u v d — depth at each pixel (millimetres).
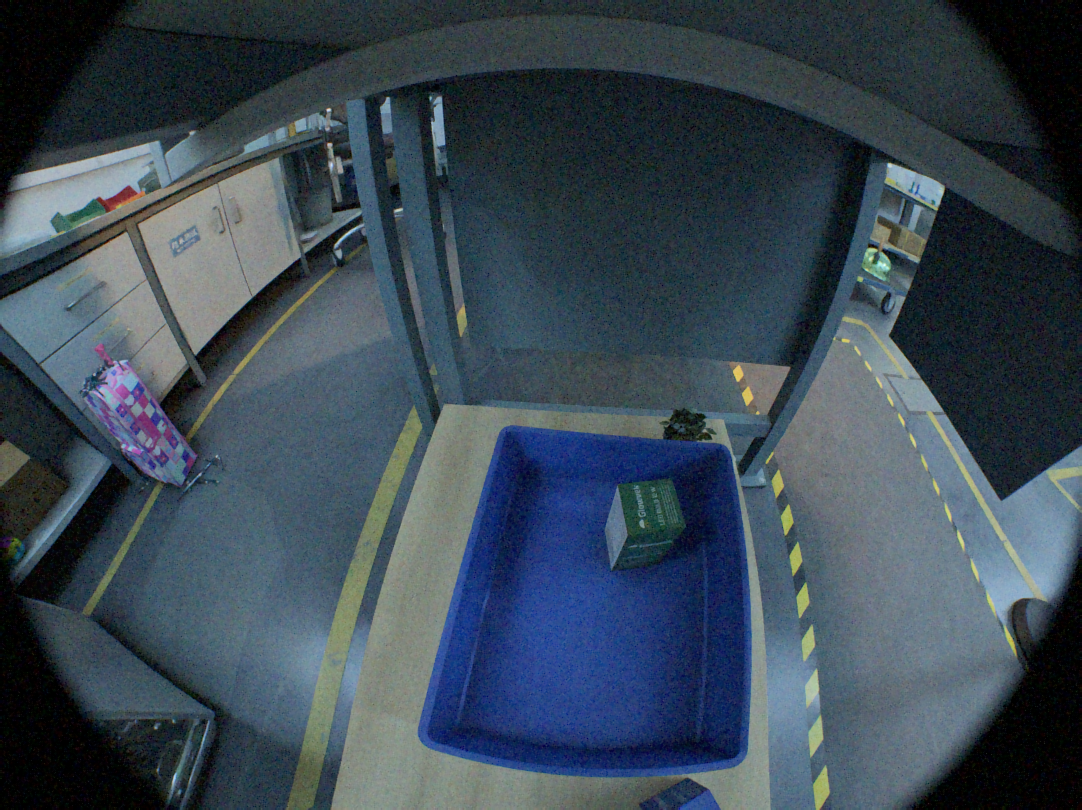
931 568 430
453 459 570
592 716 279
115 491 596
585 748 246
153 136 73
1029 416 101
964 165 69
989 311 138
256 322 1355
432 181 416
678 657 326
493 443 594
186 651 350
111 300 529
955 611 329
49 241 291
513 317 575
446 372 613
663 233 454
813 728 288
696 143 360
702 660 317
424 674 319
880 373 1005
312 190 1926
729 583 336
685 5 124
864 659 349
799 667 393
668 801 166
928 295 219
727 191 395
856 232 344
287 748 281
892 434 772
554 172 416
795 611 485
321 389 995
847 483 680
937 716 205
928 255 209
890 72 99
